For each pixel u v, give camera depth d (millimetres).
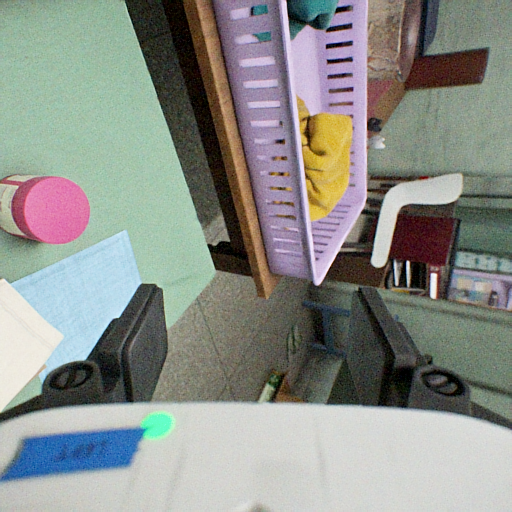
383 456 61
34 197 356
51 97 412
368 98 1221
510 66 1867
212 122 670
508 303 6725
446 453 63
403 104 2145
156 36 1510
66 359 470
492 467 61
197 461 60
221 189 755
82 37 433
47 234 371
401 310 3036
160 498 55
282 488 56
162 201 566
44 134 410
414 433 66
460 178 2143
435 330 3006
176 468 59
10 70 378
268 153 636
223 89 588
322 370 3475
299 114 740
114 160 485
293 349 3223
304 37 779
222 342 2246
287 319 3055
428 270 4241
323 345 3569
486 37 1844
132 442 62
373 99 1270
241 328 2420
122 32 474
